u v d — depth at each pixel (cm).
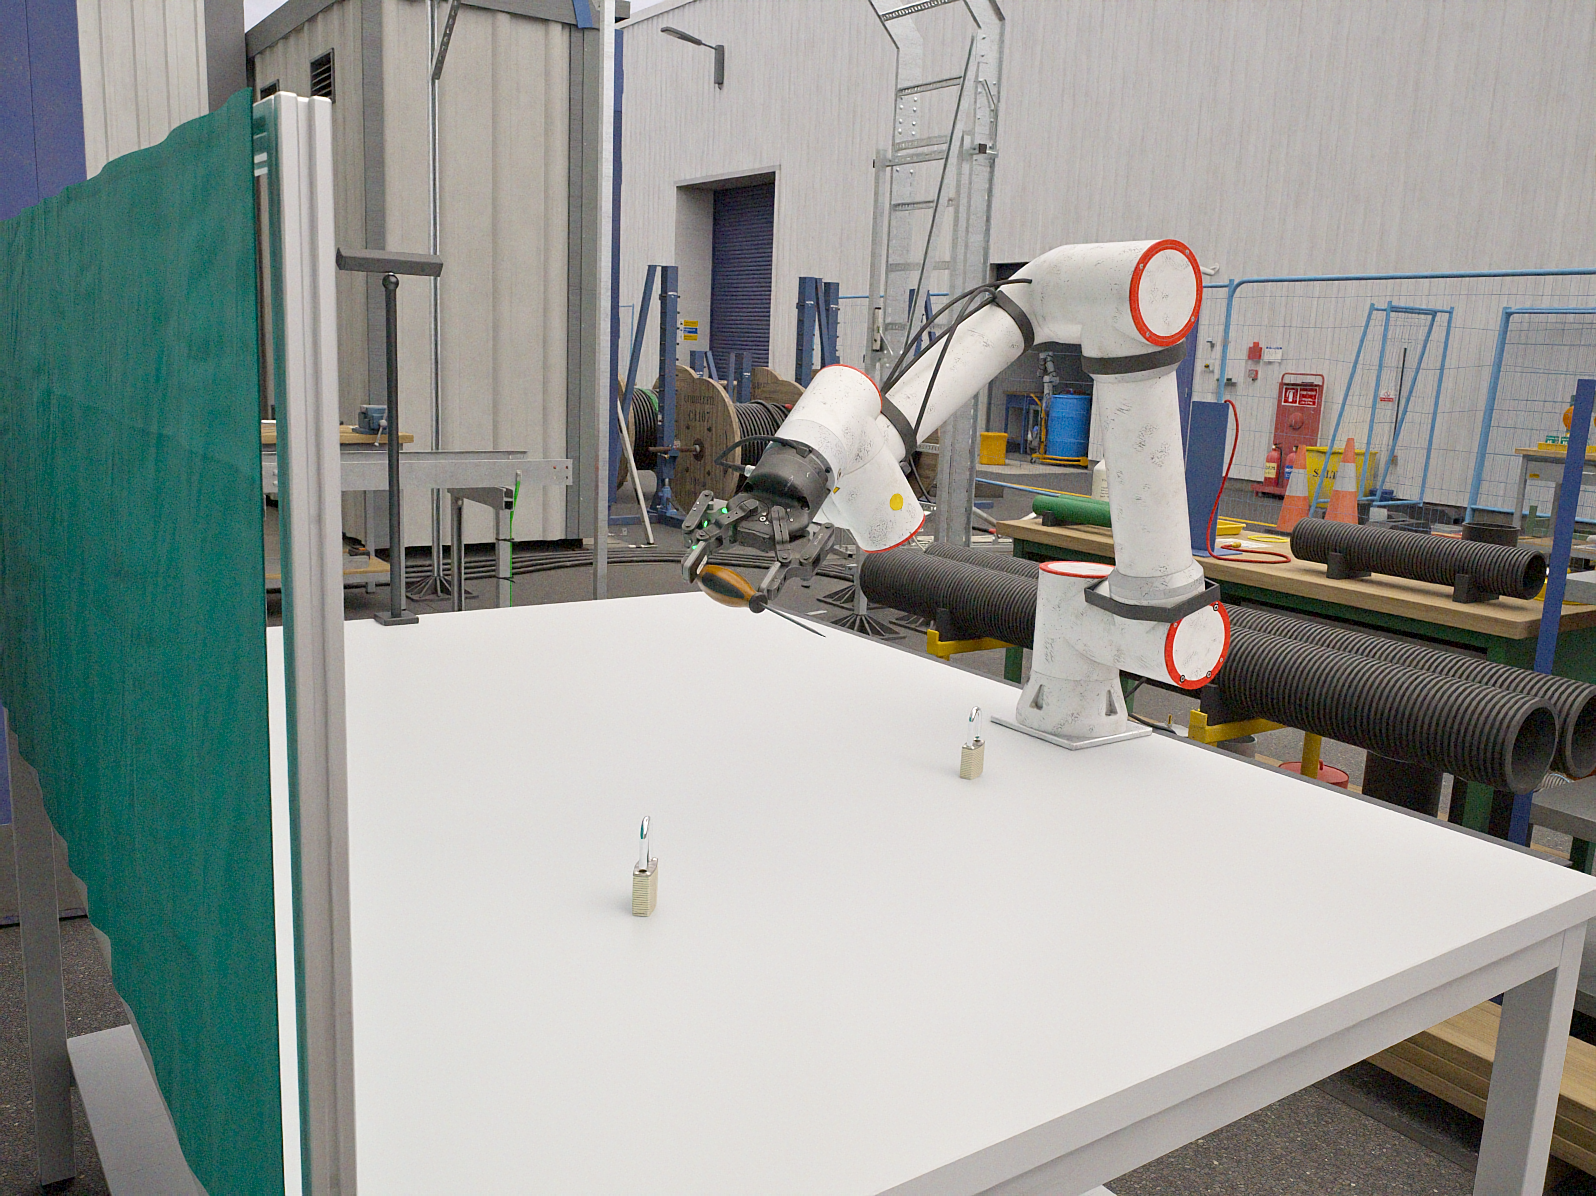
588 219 826.2
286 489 52.9
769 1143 83.6
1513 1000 136.6
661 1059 92.9
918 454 1149.1
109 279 77.7
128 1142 186.5
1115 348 149.2
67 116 276.5
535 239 812.7
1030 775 159.4
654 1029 96.9
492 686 189.2
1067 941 114.4
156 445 71.4
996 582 341.8
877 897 121.9
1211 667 163.5
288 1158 80.1
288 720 55.4
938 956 110.5
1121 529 159.2
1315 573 327.6
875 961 109.2
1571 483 267.0
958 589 349.5
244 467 53.3
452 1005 99.1
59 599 114.0
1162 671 160.3
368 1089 87.7
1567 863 138.8
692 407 1015.0
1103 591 168.6
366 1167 79.5
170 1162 182.4
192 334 60.2
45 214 99.7
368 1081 88.6
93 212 83.9
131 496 77.0
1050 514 395.1
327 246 51.6
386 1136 82.7
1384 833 144.6
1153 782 158.7
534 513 845.0
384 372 772.6
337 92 780.3
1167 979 108.2
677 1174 80.1
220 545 59.6
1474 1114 237.0
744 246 2437.0
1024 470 1630.8
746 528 123.5
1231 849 137.9
